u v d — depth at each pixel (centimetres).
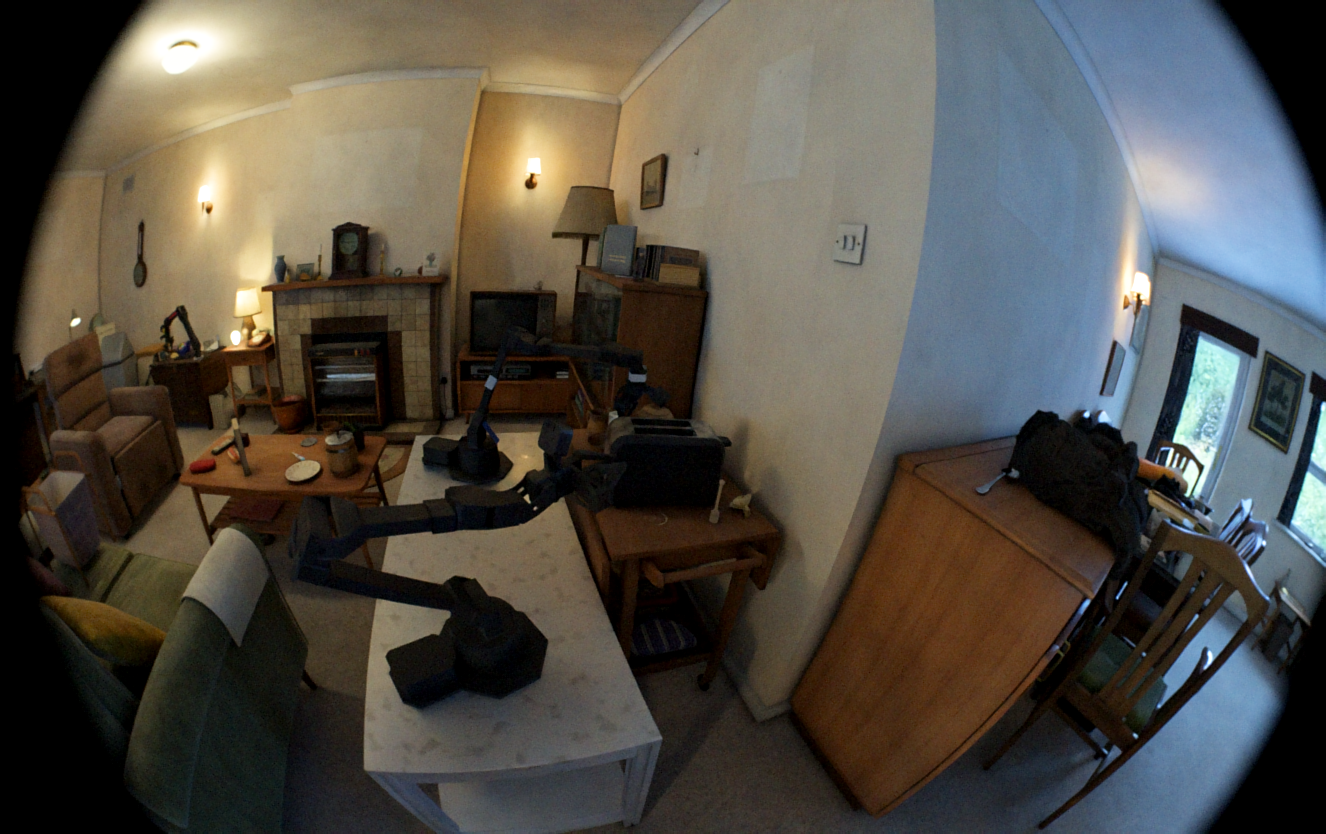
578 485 64.6
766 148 108.7
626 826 71.5
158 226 126.7
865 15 64.0
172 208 131.3
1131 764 49.9
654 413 127.2
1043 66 62.7
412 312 238.7
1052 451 63.5
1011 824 55.9
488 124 243.6
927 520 73.5
